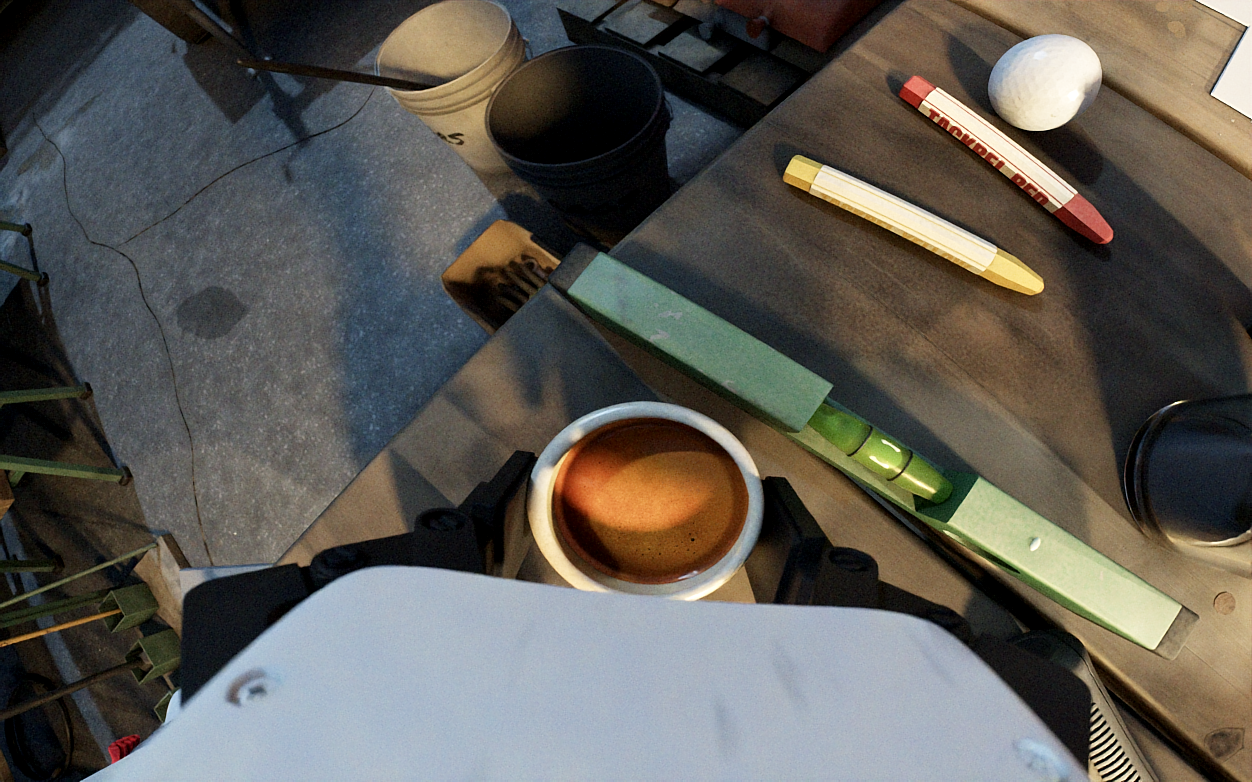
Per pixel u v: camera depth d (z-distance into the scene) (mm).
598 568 126
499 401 187
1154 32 171
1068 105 143
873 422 163
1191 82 163
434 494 184
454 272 954
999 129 175
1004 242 166
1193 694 120
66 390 1213
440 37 927
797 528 102
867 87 189
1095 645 131
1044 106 147
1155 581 131
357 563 79
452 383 192
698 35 998
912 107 184
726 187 190
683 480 129
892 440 142
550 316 191
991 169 173
